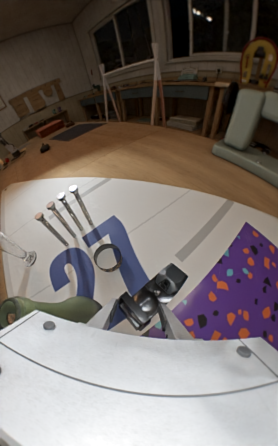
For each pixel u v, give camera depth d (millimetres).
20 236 441
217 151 364
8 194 699
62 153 779
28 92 1928
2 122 2152
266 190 246
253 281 173
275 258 168
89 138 809
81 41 1353
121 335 51
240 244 216
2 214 584
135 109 2167
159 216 319
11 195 671
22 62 1372
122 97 1668
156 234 296
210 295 196
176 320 80
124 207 367
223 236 240
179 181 363
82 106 2690
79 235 361
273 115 136
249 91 145
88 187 467
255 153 280
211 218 271
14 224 496
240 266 197
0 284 357
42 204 501
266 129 684
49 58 1528
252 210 238
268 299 144
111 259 298
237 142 289
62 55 1569
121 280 267
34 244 397
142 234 307
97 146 675
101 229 350
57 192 513
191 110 1352
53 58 1559
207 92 752
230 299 178
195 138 488
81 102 2552
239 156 300
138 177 422
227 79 640
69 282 298
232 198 277
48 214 453
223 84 200
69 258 332
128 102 2141
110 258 300
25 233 440
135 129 704
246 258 198
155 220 316
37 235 414
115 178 453
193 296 207
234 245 221
